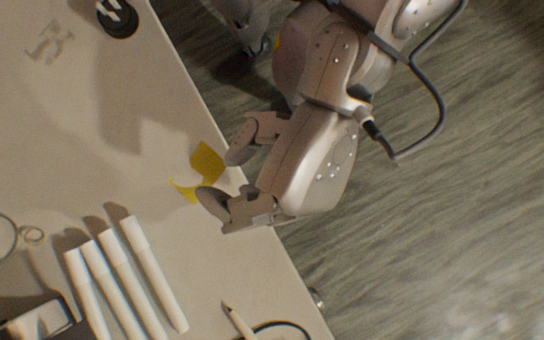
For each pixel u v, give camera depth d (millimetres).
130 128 429
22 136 429
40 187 427
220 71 1176
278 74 623
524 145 1185
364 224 1180
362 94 294
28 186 427
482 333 1166
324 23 278
